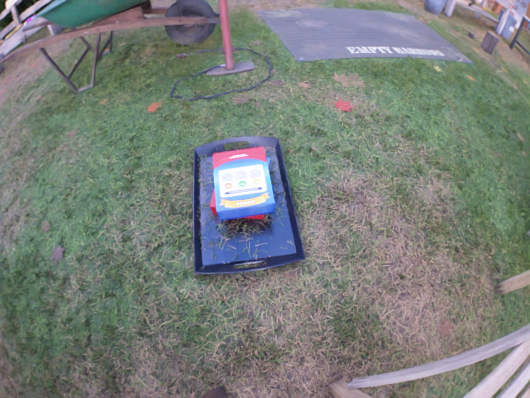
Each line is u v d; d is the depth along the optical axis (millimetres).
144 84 1140
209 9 1160
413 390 530
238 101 1064
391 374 426
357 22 1610
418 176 891
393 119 1033
